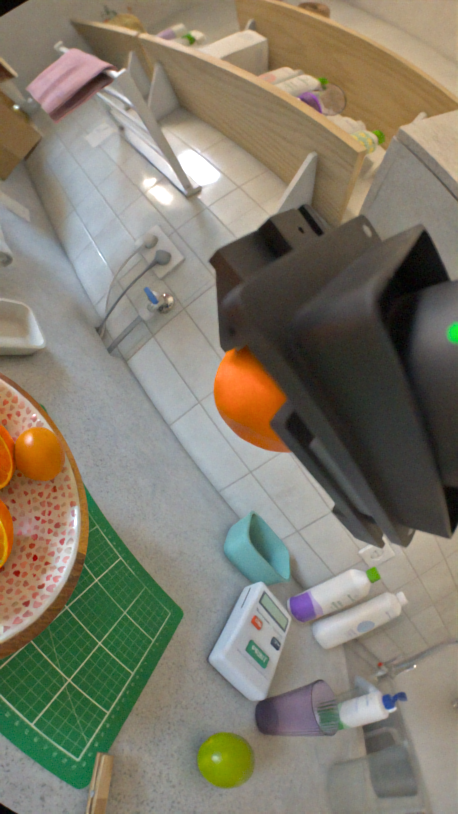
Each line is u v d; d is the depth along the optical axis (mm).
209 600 328
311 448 72
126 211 521
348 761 190
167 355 563
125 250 538
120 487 339
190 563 357
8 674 75
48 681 94
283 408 73
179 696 168
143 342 565
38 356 315
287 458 563
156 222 518
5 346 230
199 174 486
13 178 418
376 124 363
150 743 104
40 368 309
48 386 309
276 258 77
